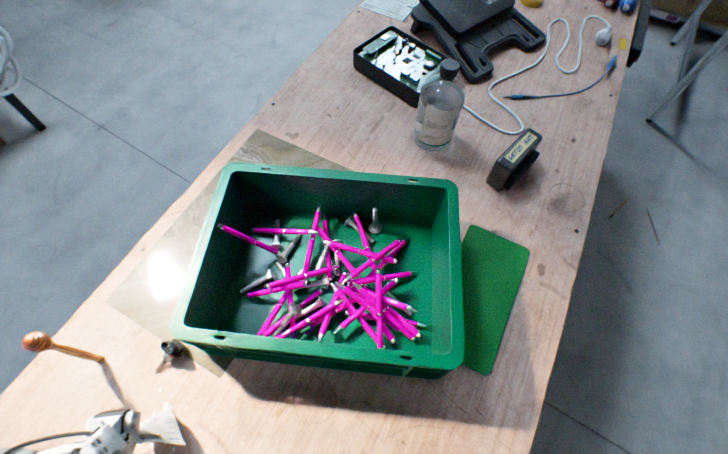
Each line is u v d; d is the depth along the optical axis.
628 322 1.439
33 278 1.516
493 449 0.536
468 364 0.591
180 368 0.589
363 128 0.846
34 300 1.470
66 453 0.348
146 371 0.586
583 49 0.997
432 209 0.675
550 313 0.637
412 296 0.644
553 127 0.853
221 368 0.589
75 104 2.022
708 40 2.345
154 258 0.683
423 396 0.571
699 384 1.325
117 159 1.830
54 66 2.181
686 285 1.515
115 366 0.589
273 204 0.715
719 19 2.226
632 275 1.537
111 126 1.940
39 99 2.041
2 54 1.542
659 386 1.322
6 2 2.520
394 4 1.092
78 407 0.559
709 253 1.588
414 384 0.580
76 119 1.965
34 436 0.539
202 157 1.838
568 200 0.753
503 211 0.739
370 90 0.909
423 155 0.808
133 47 2.269
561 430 1.253
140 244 0.698
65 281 1.511
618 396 1.306
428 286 0.653
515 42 0.984
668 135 1.930
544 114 0.873
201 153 1.850
